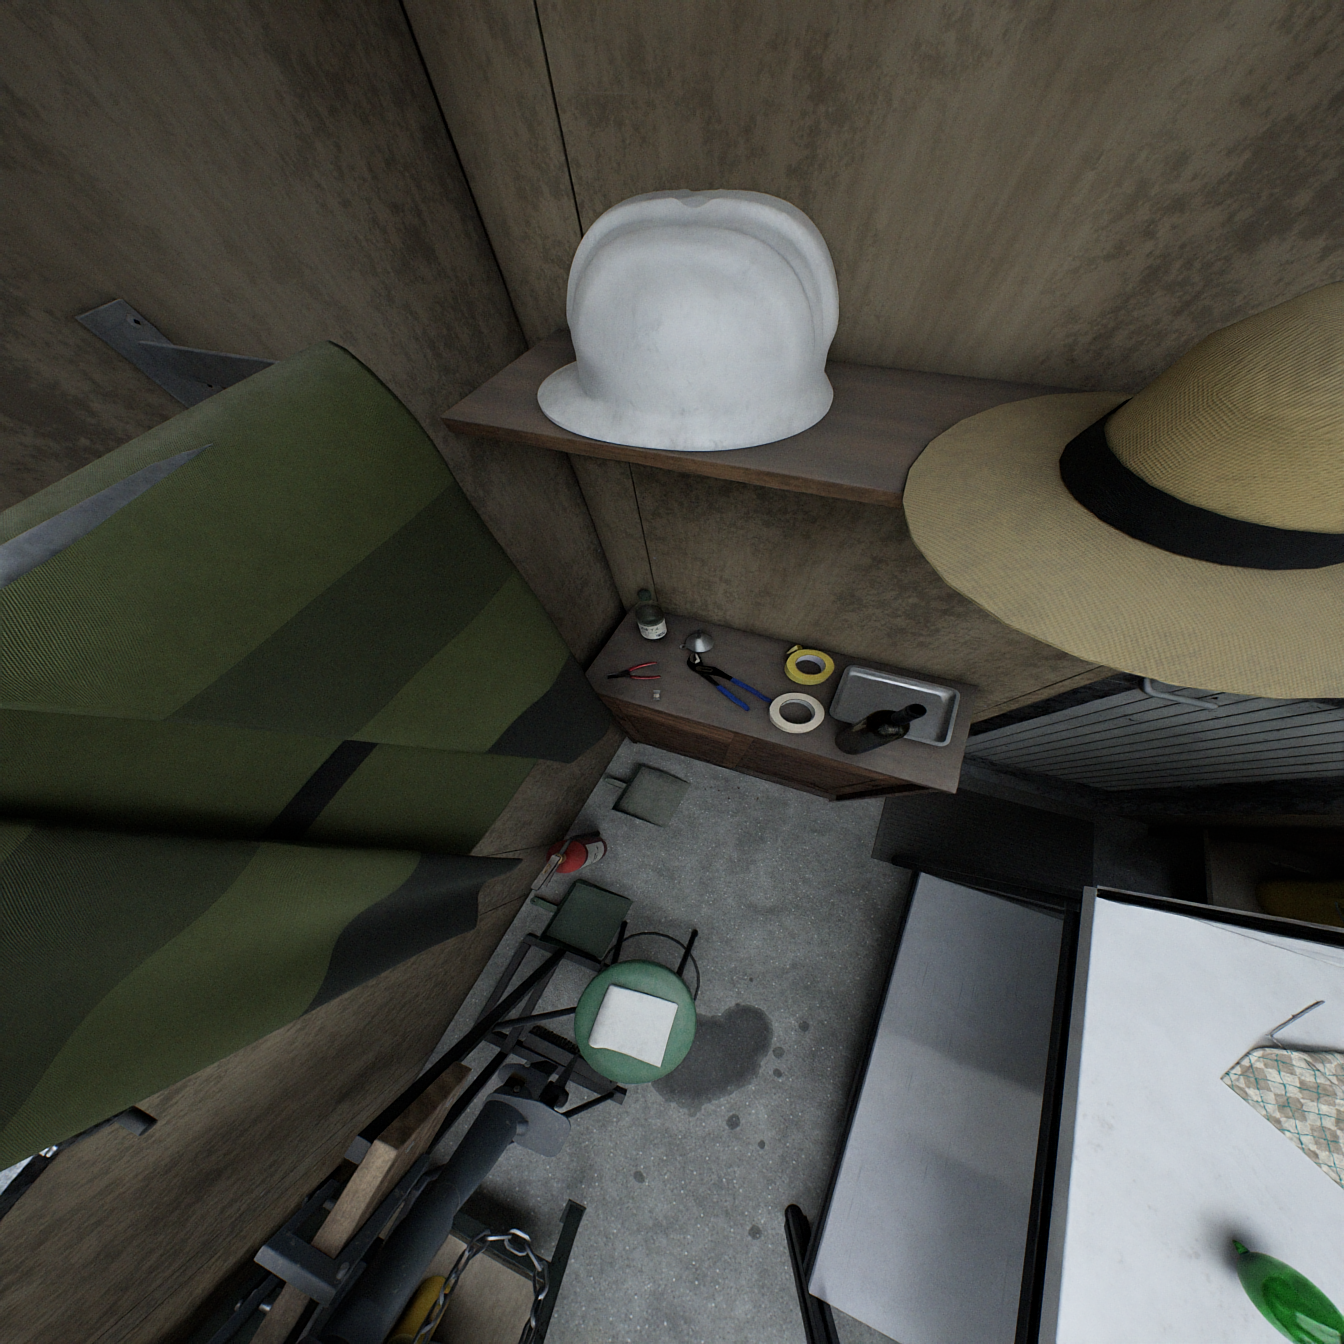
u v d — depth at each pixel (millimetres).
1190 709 887
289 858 335
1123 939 697
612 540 856
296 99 272
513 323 480
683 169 330
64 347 236
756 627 1022
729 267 265
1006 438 323
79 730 227
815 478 336
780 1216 1113
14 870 206
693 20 267
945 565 280
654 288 274
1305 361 190
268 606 253
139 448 195
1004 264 325
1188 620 238
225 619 237
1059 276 323
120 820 258
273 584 250
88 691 203
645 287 276
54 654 189
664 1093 1238
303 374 232
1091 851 1508
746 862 1535
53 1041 252
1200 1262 530
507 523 609
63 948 232
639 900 1487
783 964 1381
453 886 610
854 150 296
